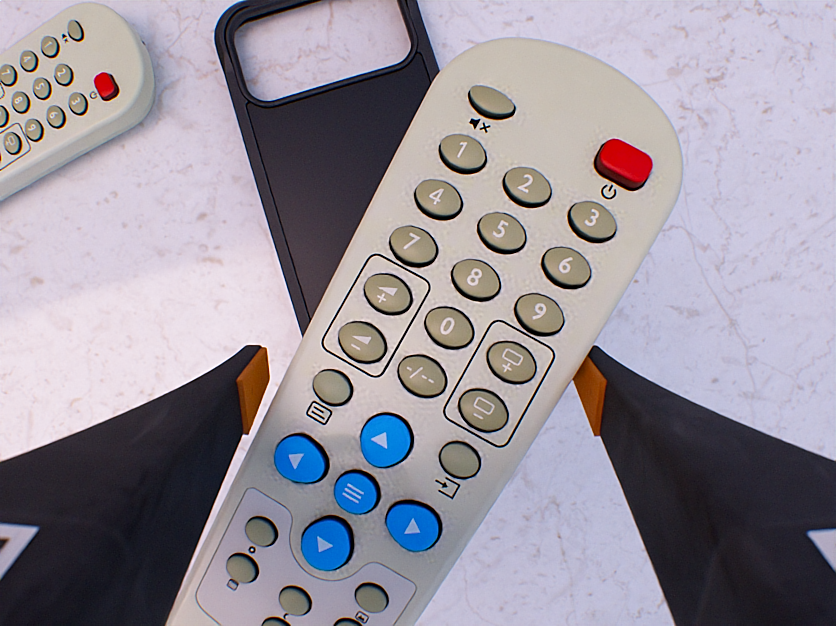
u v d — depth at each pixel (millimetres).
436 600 260
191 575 120
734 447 83
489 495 117
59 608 56
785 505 69
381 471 119
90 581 61
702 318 264
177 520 84
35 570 59
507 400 118
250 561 118
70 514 68
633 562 263
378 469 119
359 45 261
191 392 106
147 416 96
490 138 123
